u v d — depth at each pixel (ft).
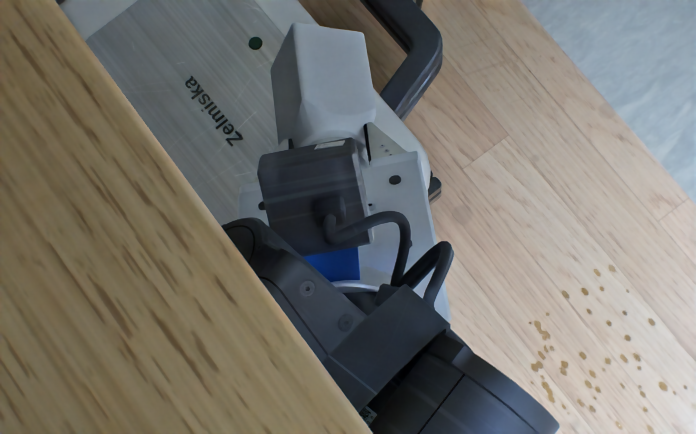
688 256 2.709
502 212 2.761
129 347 0.834
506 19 2.875
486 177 2.783
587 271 2.715
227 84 2.567
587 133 2.794
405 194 2.010
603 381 2.653
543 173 2.777
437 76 2.851
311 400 0.817
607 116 2.800
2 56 0.893
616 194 2.754
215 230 0.851
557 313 2.696
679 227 2.726
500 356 2.681
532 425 1.451
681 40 5.947
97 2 2.637
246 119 2.545
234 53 2.583
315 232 1.740
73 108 0.879
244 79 2.567
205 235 0.850
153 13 2.618
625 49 5.955
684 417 2.623
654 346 2.665
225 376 0.824
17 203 0.864
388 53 2.873
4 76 0.889
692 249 2.712
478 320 2.704
